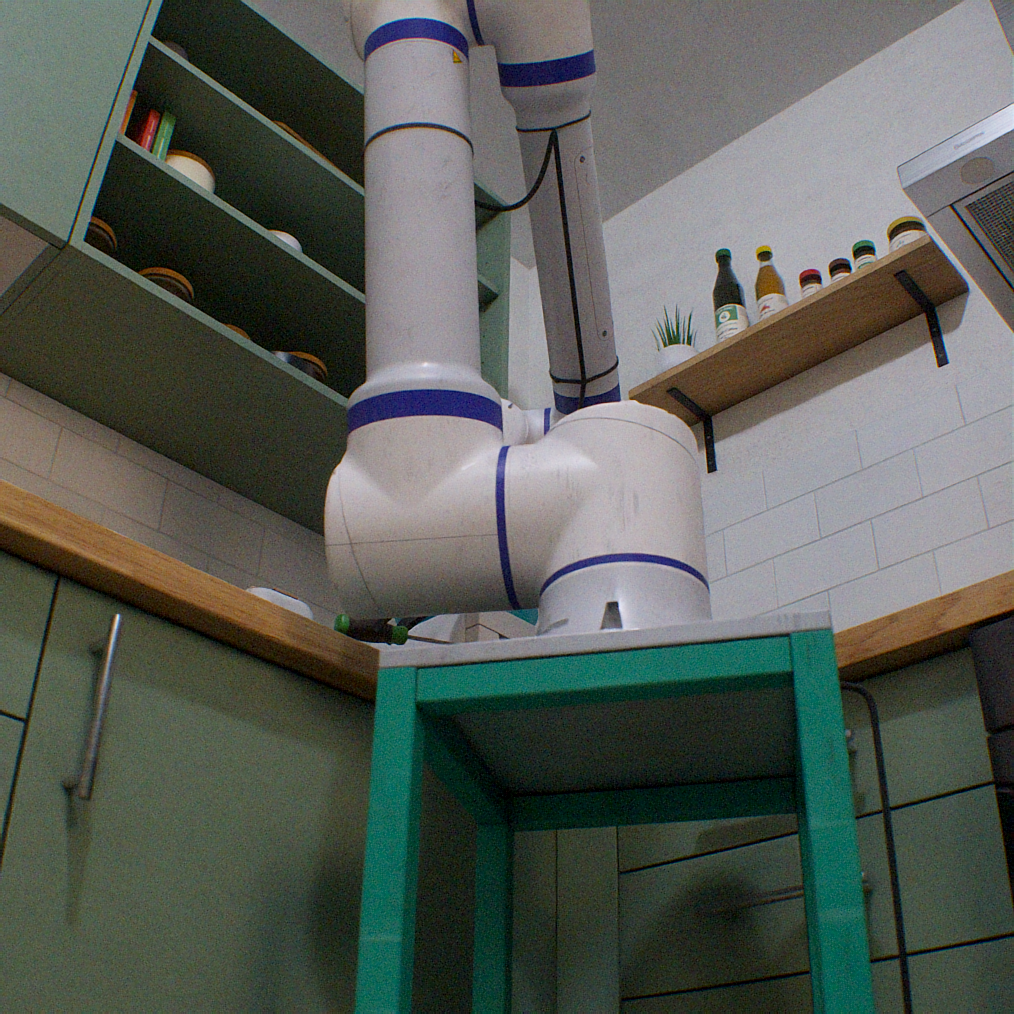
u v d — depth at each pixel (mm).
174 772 1044
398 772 845
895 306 2030
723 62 2430
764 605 2040
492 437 1120
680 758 1052
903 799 1102
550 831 1403
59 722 975
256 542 1982
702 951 1193
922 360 2005
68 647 1008
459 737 995
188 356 1677
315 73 2072
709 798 1097
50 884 915
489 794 1078
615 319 2668
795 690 805
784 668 816
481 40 1255
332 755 1192
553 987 1310
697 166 2675
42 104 1522
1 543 989
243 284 1884
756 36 2368
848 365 2123
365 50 1235
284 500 2007
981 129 1475
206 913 1015
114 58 1657
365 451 1102
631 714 963
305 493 1986
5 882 887
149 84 1814
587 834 1371
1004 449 1811
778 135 2513
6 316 1602
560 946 1330
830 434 2092
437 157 1169
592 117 2572
